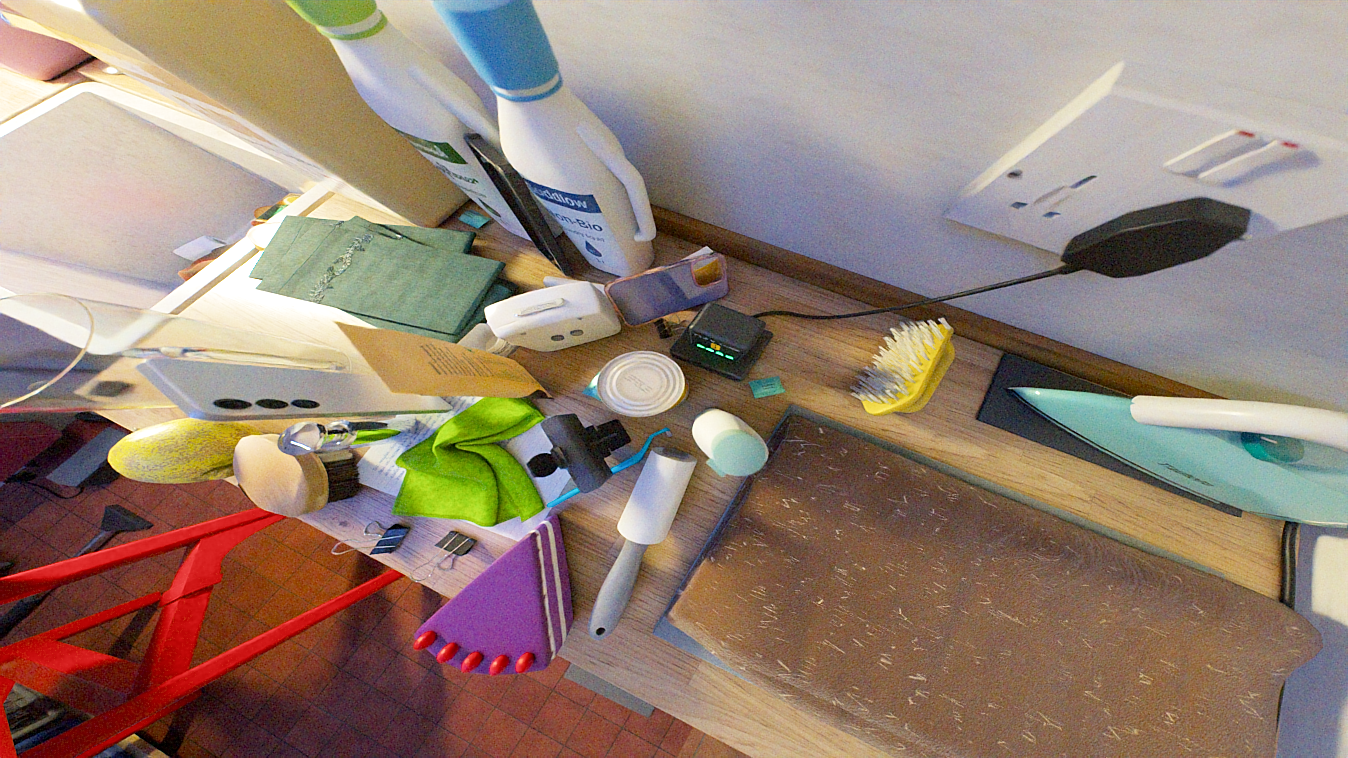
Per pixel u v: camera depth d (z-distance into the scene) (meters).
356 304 0.293
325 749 0.918
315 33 0.223
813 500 0.263
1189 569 0.248
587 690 0.961
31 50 0.430
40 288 0.389
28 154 0.444
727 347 0.250
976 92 0.153
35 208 0.468
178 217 0.575
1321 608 0.268
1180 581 0.235
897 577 0.252
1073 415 0.286
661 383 0.227
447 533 0.284
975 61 0.143
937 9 0.132
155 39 0.180
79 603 1.021
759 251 0.342
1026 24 0.126
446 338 0.290
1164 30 0.115
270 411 0.180
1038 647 0.239
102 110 0.468
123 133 0.490
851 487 0.258
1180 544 0.284
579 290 0.256
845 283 0.336
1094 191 0.153
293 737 0.925
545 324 0.249
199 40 0.191
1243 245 0.171
